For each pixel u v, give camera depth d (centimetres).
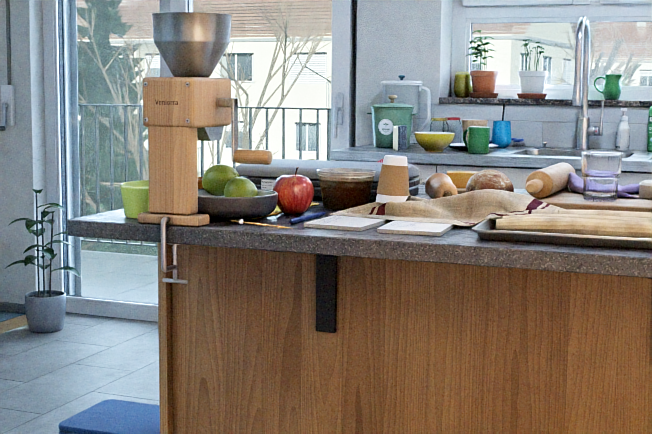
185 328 210.3
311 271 198.7
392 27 433.5
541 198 207.2
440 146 379.2
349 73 443.5
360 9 437.6
